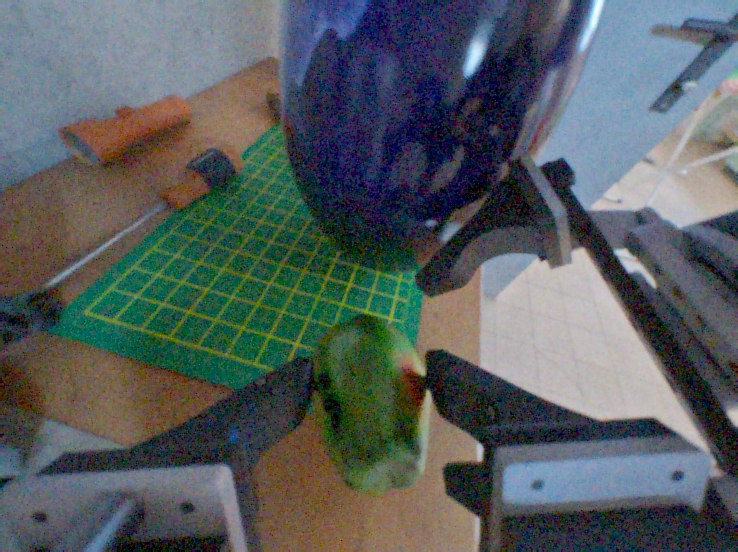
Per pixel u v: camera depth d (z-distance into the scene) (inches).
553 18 3.90
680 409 45.35
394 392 4.31
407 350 5.28
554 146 29.54
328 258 11.15
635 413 43.73
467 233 5.35
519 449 2.09
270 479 6.76
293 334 8.98
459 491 3.65
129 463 2.15
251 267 10.31
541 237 4.50
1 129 10.73
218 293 9.46
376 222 6.36
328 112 5.02
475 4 3.62
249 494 2.38
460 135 4.70
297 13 4.57
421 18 3.75
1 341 6.63
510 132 4.88
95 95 13.30
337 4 4.02
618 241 3.95
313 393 4.85
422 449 4.13
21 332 7.10
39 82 11.35
